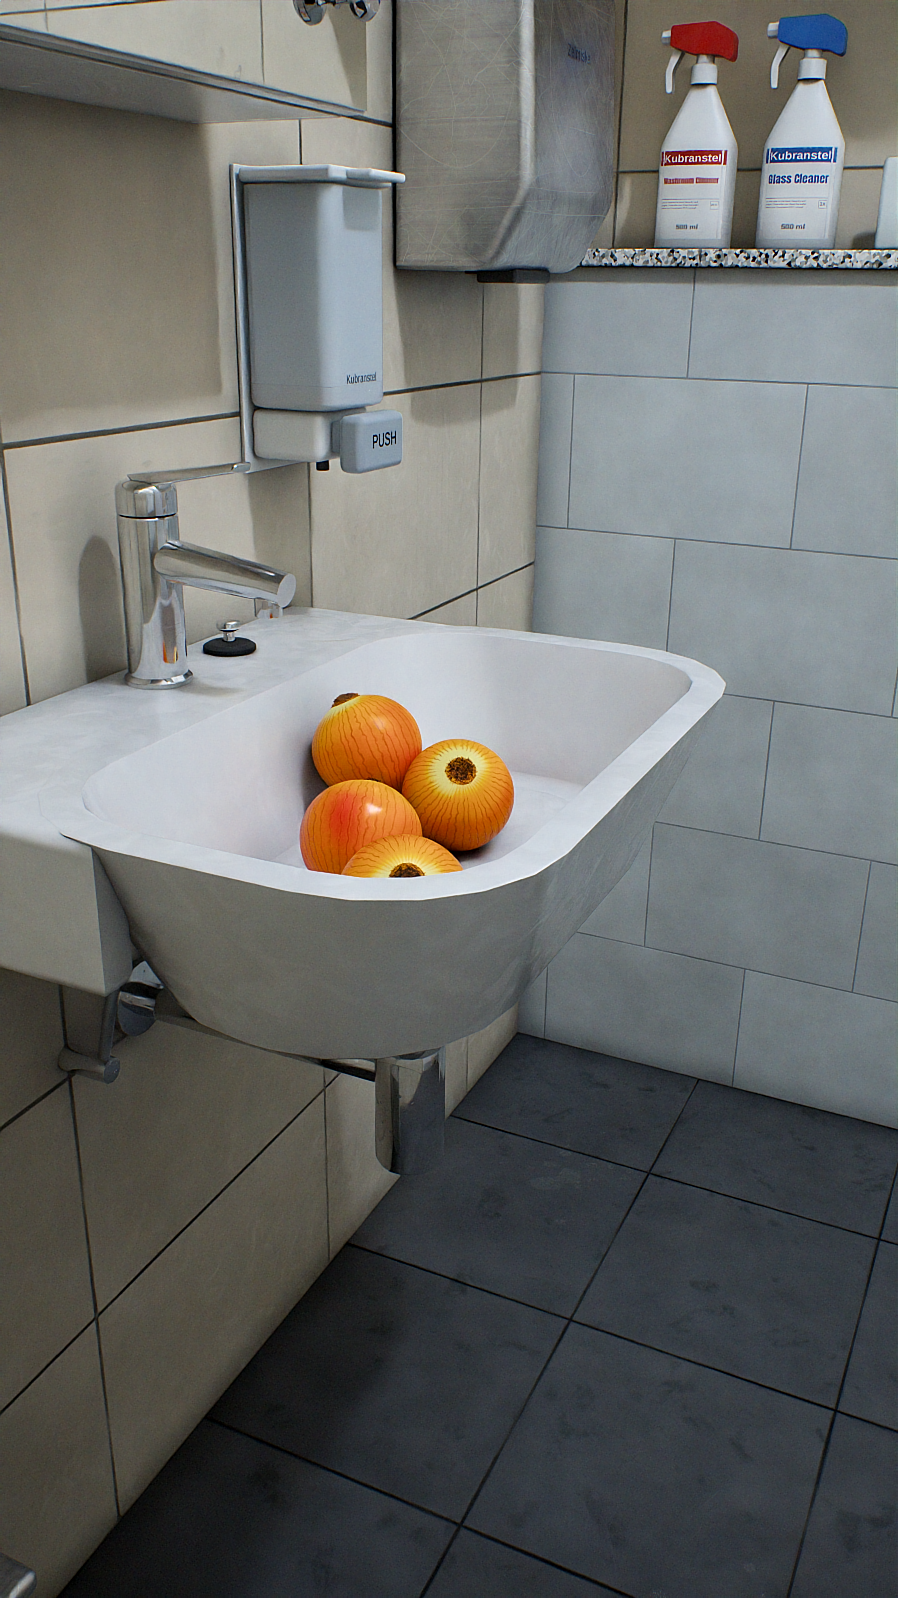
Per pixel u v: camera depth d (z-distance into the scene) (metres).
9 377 0.884
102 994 0.753
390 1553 1.227
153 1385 1.270
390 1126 1.022
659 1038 1.979
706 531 1.697
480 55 1.214
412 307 1.376
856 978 1.811
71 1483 1.172
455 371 1.493
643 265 1.611
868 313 1.531
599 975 1.988
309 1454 1.331
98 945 0.738
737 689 1.748
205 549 0.950
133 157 0.957
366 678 1.111
